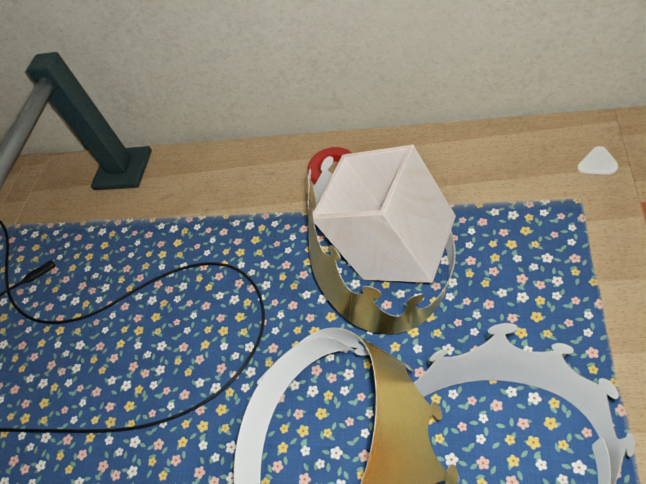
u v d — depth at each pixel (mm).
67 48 670
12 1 623
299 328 570
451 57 624
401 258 497
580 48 599
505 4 565
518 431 472
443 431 484
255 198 686
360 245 507
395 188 464
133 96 724
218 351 575
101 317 631
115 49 663
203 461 513
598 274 537
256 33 624
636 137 619
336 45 627
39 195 774
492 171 634
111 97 730
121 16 624
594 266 543
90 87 719
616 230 560
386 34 608
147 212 712
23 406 587
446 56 624
